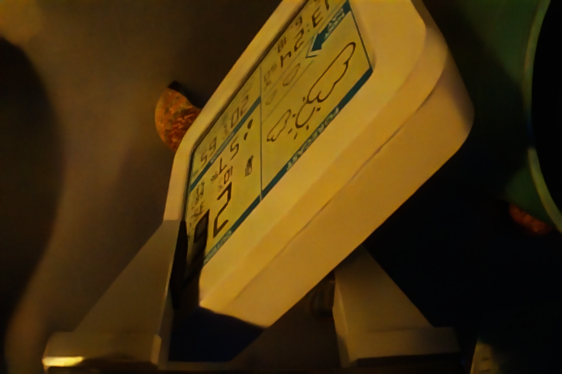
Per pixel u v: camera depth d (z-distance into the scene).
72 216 0.330
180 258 0.177
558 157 0.378
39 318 0.331
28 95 0.311
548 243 0.481
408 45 0.129
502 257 0.461
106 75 0.326
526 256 0.472
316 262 0.160
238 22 0.350
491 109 0.270
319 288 0.392
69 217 0.330
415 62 0.123
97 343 0.137
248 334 0.181
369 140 0.132
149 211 0.347
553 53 0.382
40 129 0.316
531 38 0.237
